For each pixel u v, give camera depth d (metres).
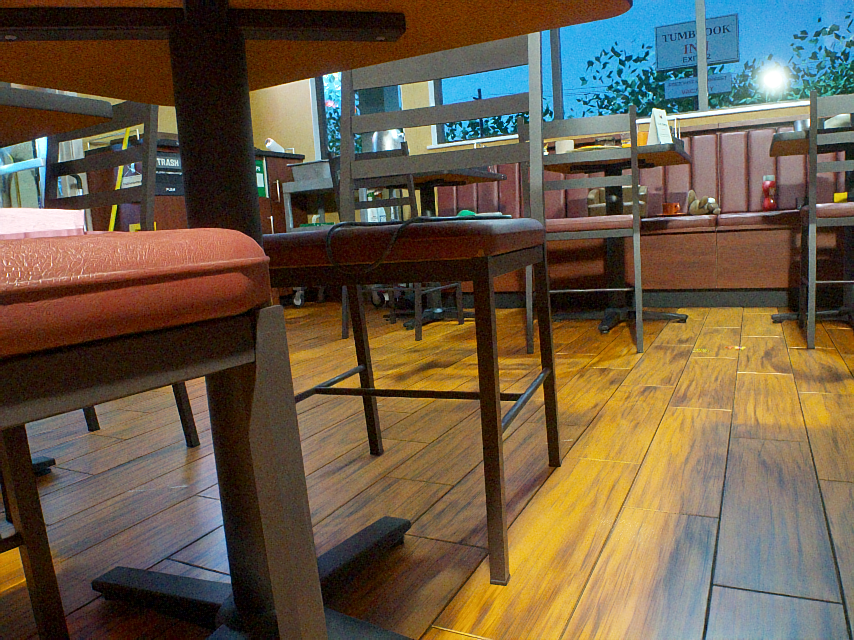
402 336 2.946
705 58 3.490
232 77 0.635
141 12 0.612
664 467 1.212
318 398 1.915
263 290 0.363
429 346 2.649
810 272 2.117
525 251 1.012
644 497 1.088
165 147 3.588
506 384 1.935
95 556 0.995
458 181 3.319
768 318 2.772
